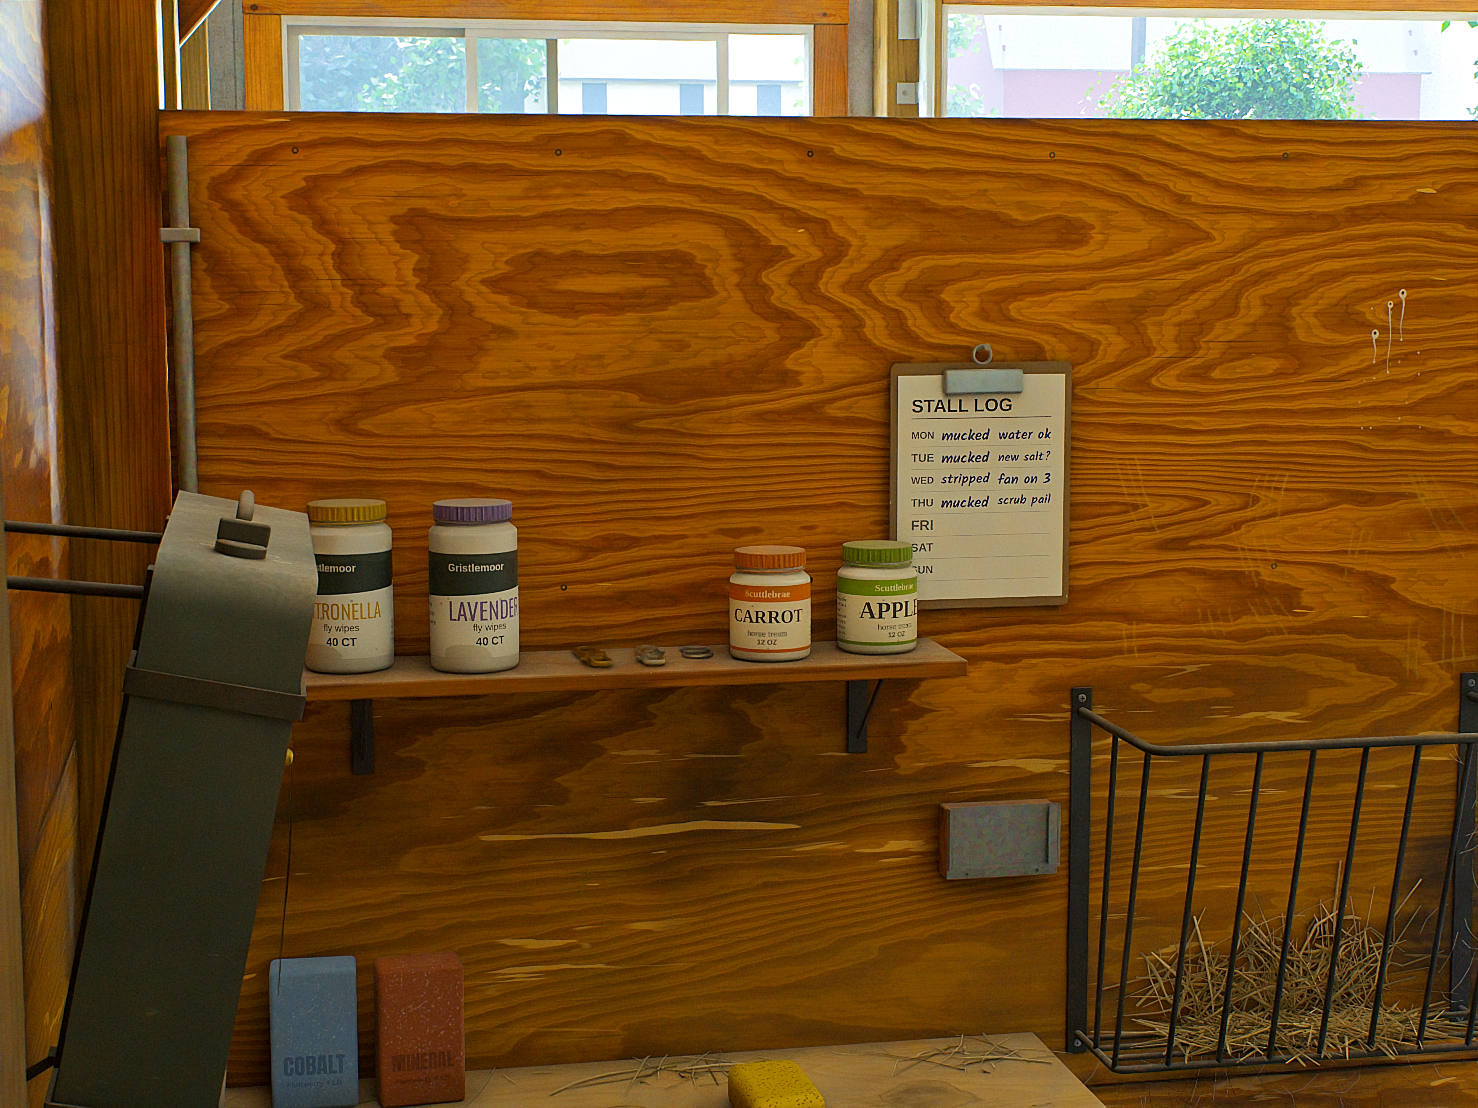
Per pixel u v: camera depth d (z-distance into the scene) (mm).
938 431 2868
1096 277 2901
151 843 1699
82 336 2764
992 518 2895
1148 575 2963
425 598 2790
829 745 2909
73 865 2725
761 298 2823
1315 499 2993
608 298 2788
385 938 2831
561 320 2780
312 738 2784
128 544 2803
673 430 2822
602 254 2780
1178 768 3003
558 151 2755
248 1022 2811
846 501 2875
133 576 2809
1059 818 2925
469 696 2814
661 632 2850
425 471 2771
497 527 2661
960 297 2871
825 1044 2956
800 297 2833
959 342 2878
